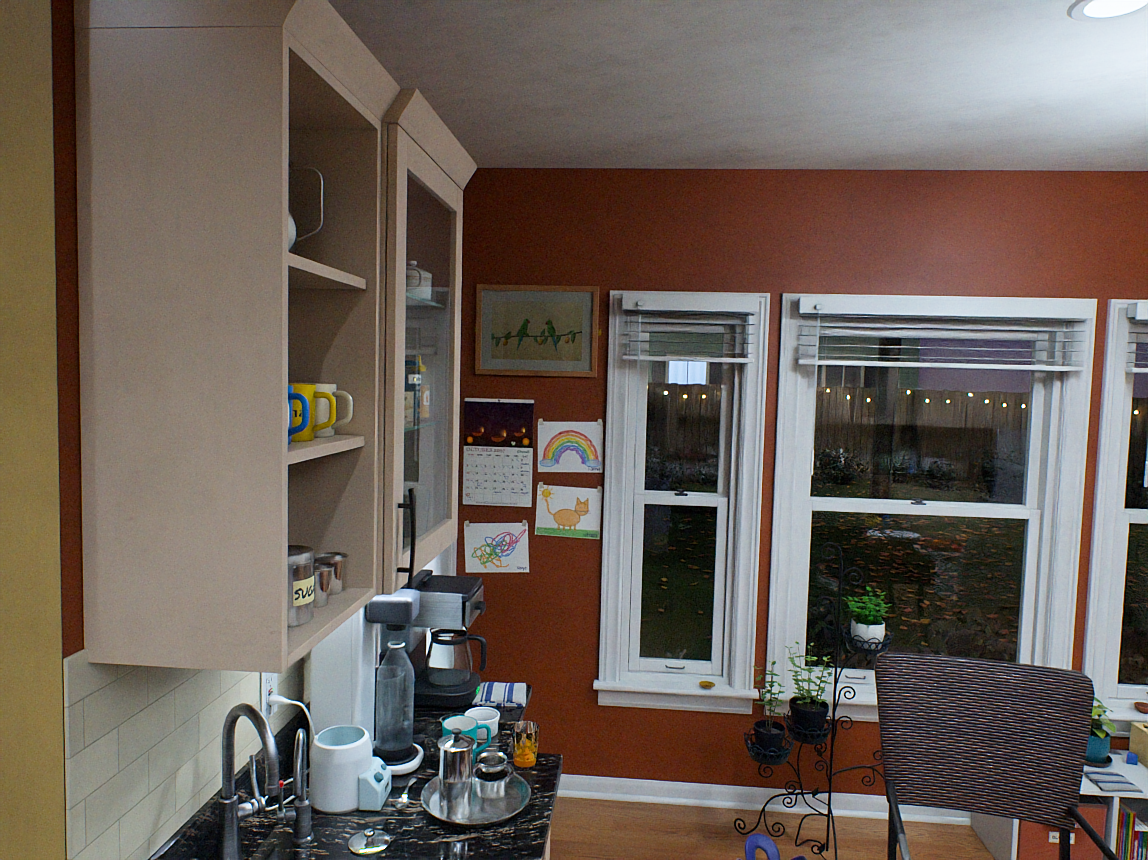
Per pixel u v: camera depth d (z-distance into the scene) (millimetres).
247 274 1104
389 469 1530
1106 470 3198
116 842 1239
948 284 3220
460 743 1642
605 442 3379
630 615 3468
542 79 2327
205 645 1144
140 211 1111
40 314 1090
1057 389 3235
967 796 2291
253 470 1121
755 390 3299
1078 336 3179
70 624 1134
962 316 3210
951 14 1851
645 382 3435
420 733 2029
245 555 1130
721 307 3206
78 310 1130
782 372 3276
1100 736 3074
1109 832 2937
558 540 3424
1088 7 1792
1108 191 3146
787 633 3354
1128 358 3172
